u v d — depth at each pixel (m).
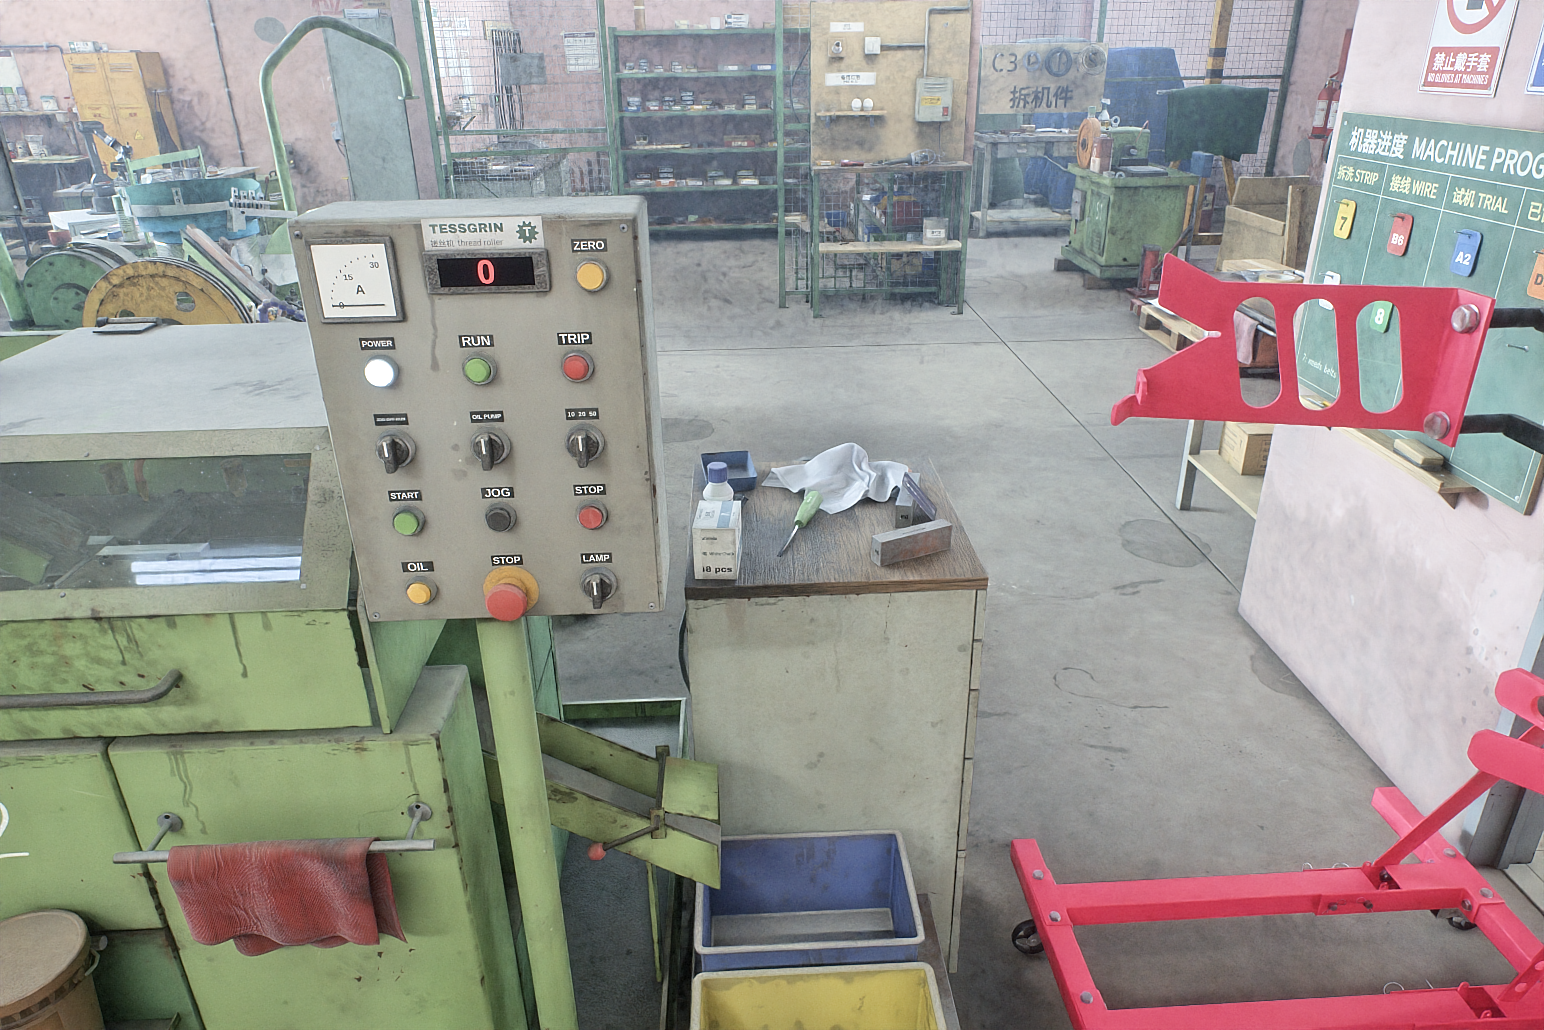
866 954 1.405
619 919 1.685
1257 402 4.844
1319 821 2.248
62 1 8.437
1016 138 8.652
